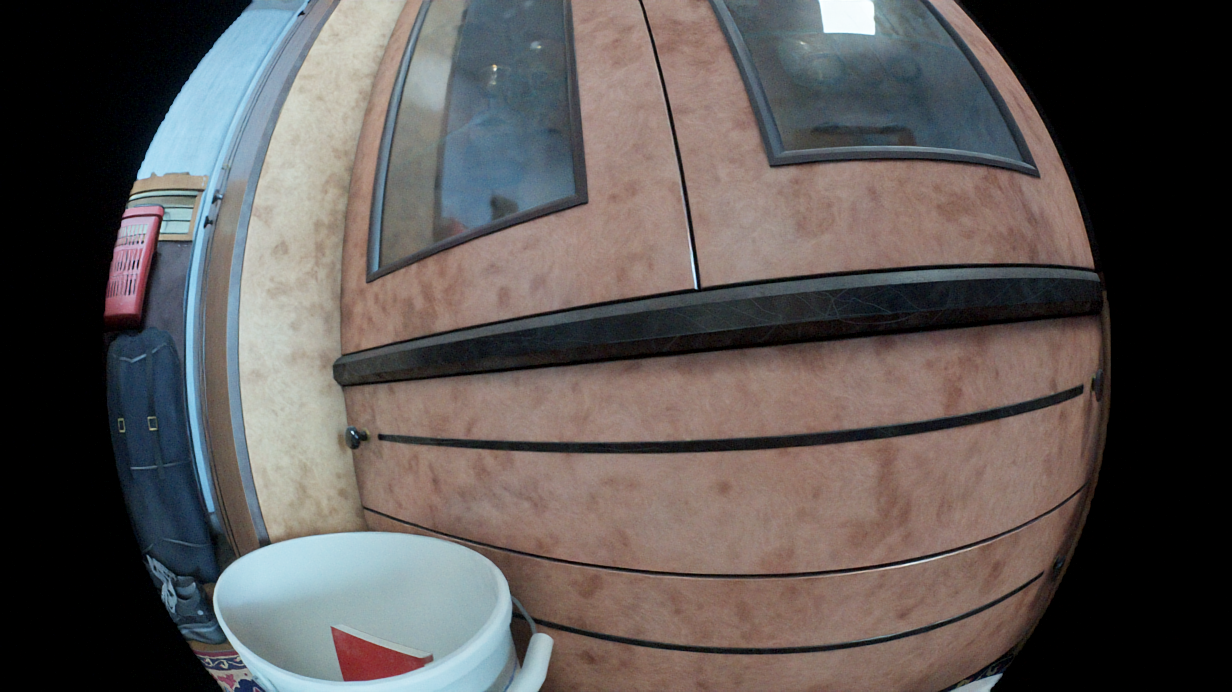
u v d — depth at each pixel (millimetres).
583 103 310
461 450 374
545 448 331
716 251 271
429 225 610
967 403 192
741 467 267
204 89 543
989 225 173
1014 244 161
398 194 548
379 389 432
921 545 204
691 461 282
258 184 332
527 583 349
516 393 343
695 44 264
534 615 348
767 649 252
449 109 636
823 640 232
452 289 374
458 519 383
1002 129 211
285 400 390
